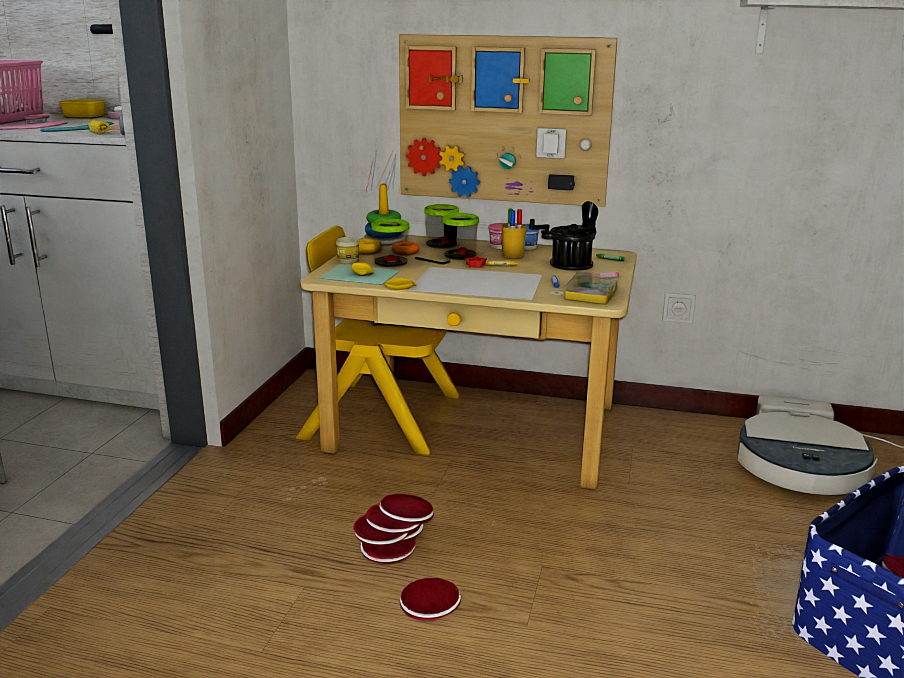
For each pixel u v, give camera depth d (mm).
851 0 1803
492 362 2589
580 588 1699
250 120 2226
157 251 2059
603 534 1880
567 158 2300
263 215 2356
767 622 1602
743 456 2127
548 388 2559
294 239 2575
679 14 2117
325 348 2101
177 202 1998
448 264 2199
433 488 2059
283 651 1519
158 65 1886
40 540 1831
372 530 1792
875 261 2204
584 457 2026
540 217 2392
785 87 2114
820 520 1527
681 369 2444
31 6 2560
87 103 2508
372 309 2065
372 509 1841
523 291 1985
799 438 2147
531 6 2199
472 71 2272
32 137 2181
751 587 1703
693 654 1520
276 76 2346
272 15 2285
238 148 2179
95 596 1655
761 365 2380
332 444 2198
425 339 2225
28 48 2613
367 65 2364
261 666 1483
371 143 2441
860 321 2268
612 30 2170
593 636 1565
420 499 1871
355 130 2440
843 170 2147
